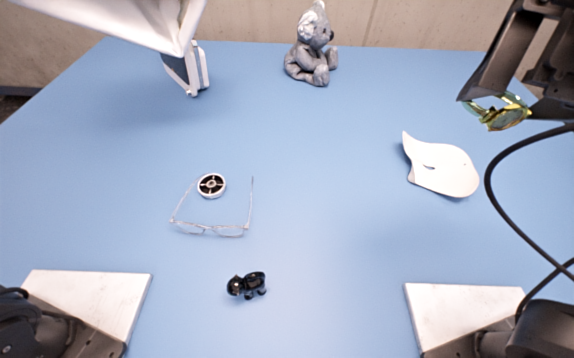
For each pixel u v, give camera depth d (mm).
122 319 329
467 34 1254
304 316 349
